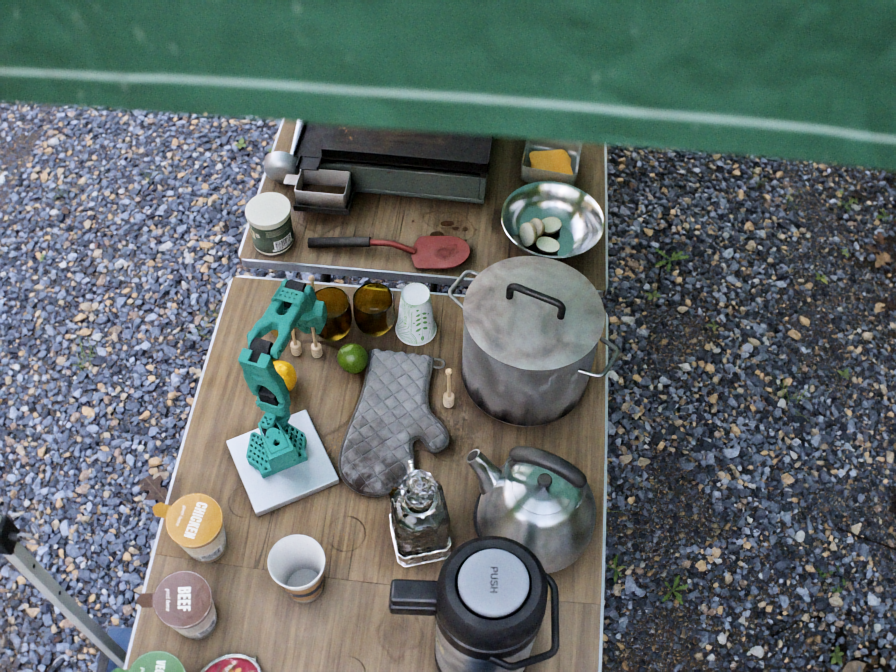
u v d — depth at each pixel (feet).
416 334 5.729
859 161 1.566
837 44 1.383
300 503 5.161
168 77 1.562
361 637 4.722
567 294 5.147
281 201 6.034
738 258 9.522
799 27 1.368
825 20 1.351
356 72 1.524
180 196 9.822
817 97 1.470
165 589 4.481
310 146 6.250
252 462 5.171
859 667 6.988
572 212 6.381
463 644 3.872
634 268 9.406
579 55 1.463
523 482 4.716
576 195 6.329
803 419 8.404
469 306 5.114
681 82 1.478
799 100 1.480
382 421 5.379
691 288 9.252
